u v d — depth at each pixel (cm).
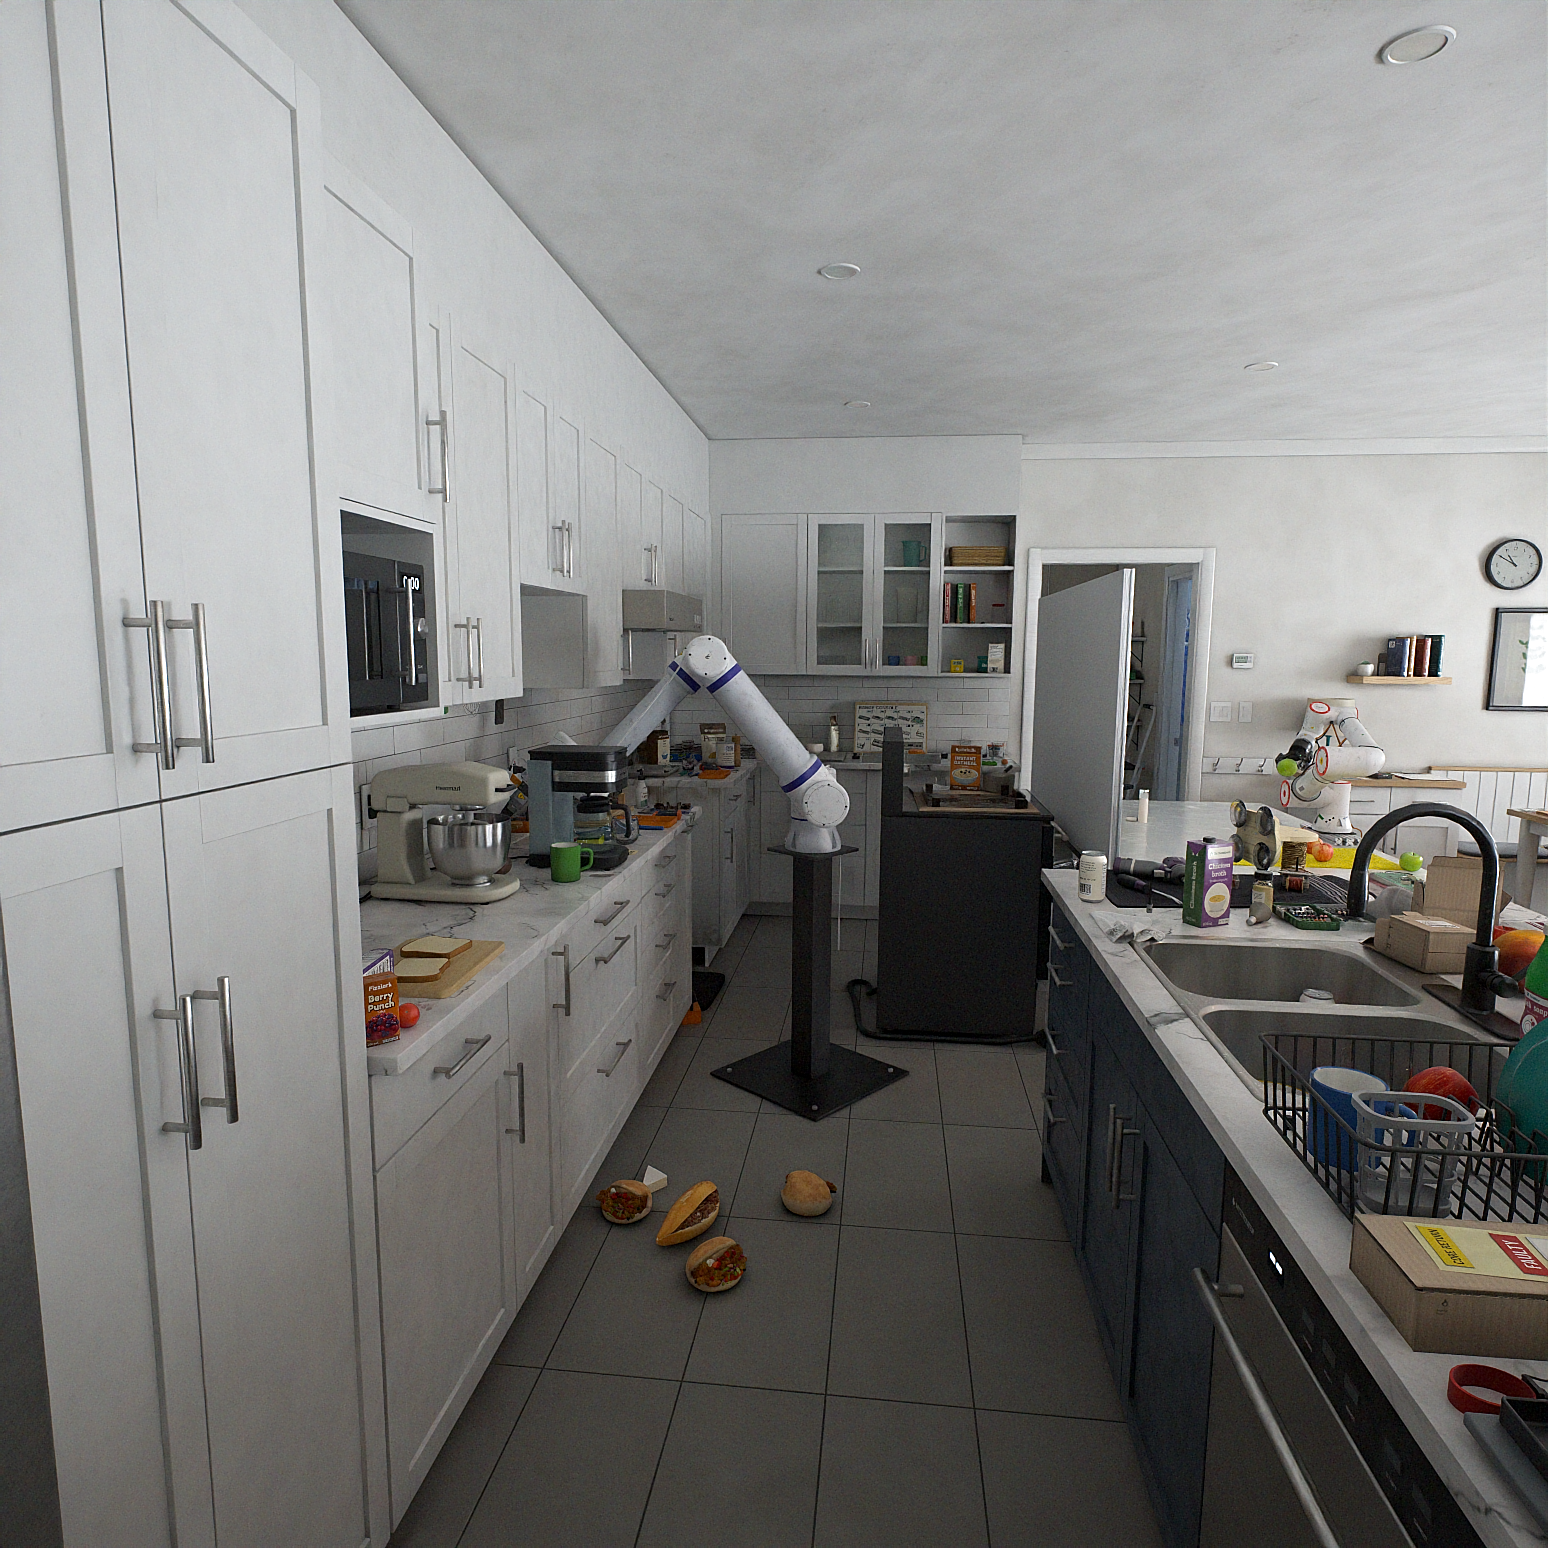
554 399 299.7
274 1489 128.5
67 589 93.1
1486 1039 157.7
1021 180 250.2
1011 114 219.5
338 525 136.8
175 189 105.8
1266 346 383.2
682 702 613.1
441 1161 175.3
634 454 401.4
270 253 122.1
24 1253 63.1
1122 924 211.7
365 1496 150.9
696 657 306.6
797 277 316.2
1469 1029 162.0
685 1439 191.1
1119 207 264.9
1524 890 502.5
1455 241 284.9
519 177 250.6
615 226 279.1
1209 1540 136.1
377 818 240.8
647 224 277.7
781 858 557.4
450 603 232.0
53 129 90.4
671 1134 311.5
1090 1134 222.8
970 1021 386.9
